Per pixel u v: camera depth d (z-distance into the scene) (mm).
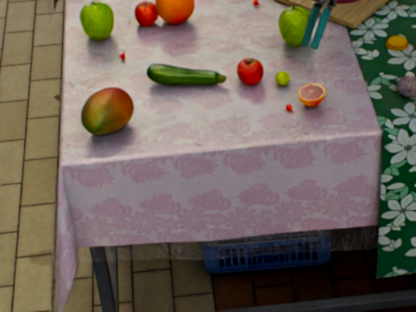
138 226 2539
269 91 2579
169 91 2594
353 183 2532
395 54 2679
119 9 2898
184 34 2789
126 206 2493
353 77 2611
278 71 2643
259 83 2606
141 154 2410
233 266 3207
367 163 2497
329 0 2434
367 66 2643
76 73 2669
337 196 2553
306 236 3140
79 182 2431
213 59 2694
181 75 2578
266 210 2557
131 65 2687
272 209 2558
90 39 2787
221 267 3205
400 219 2604
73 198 2461
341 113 2501
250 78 2569
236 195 2513
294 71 2641
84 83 2634
